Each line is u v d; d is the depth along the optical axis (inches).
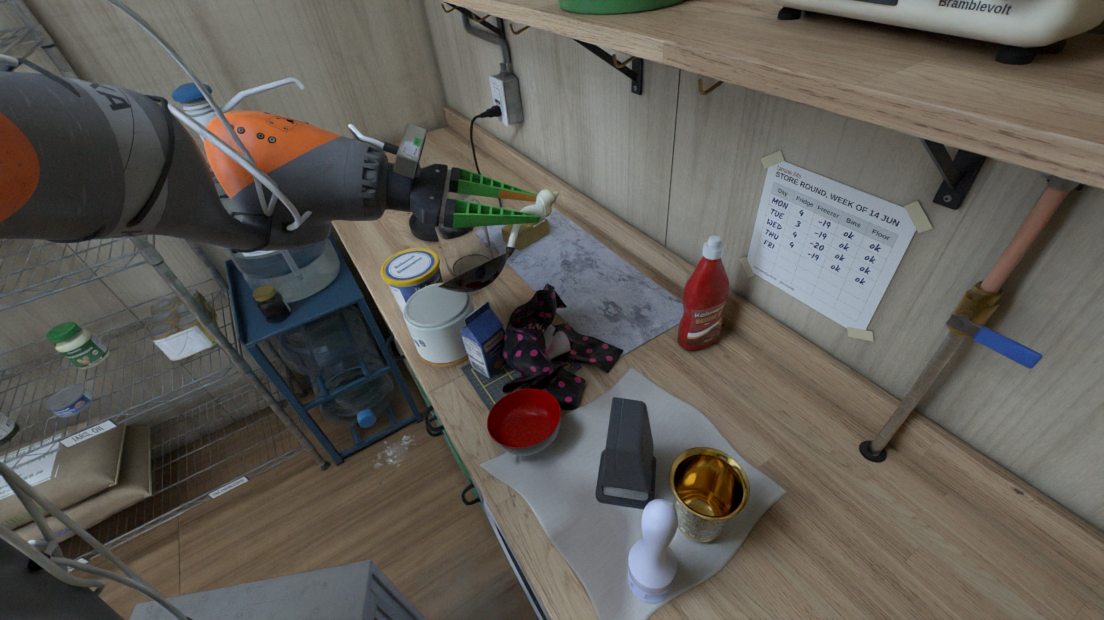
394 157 62.97
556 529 25.18
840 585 22.20
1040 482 21.85
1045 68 13.03
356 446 70.22
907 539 23.41
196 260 61.74
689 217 34.55
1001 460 22.93
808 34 17.34
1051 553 22.05
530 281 40.85
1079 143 10.04
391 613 33.67
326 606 29.10
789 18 18.95
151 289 60.76
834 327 27.87
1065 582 21.53
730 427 28.85
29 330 56.22
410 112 66.14
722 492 24.06
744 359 32.64
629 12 22.27
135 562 61.87
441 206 24.34
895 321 24.50
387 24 58.99
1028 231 17.08
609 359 33.34
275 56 54.74
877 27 17.24
